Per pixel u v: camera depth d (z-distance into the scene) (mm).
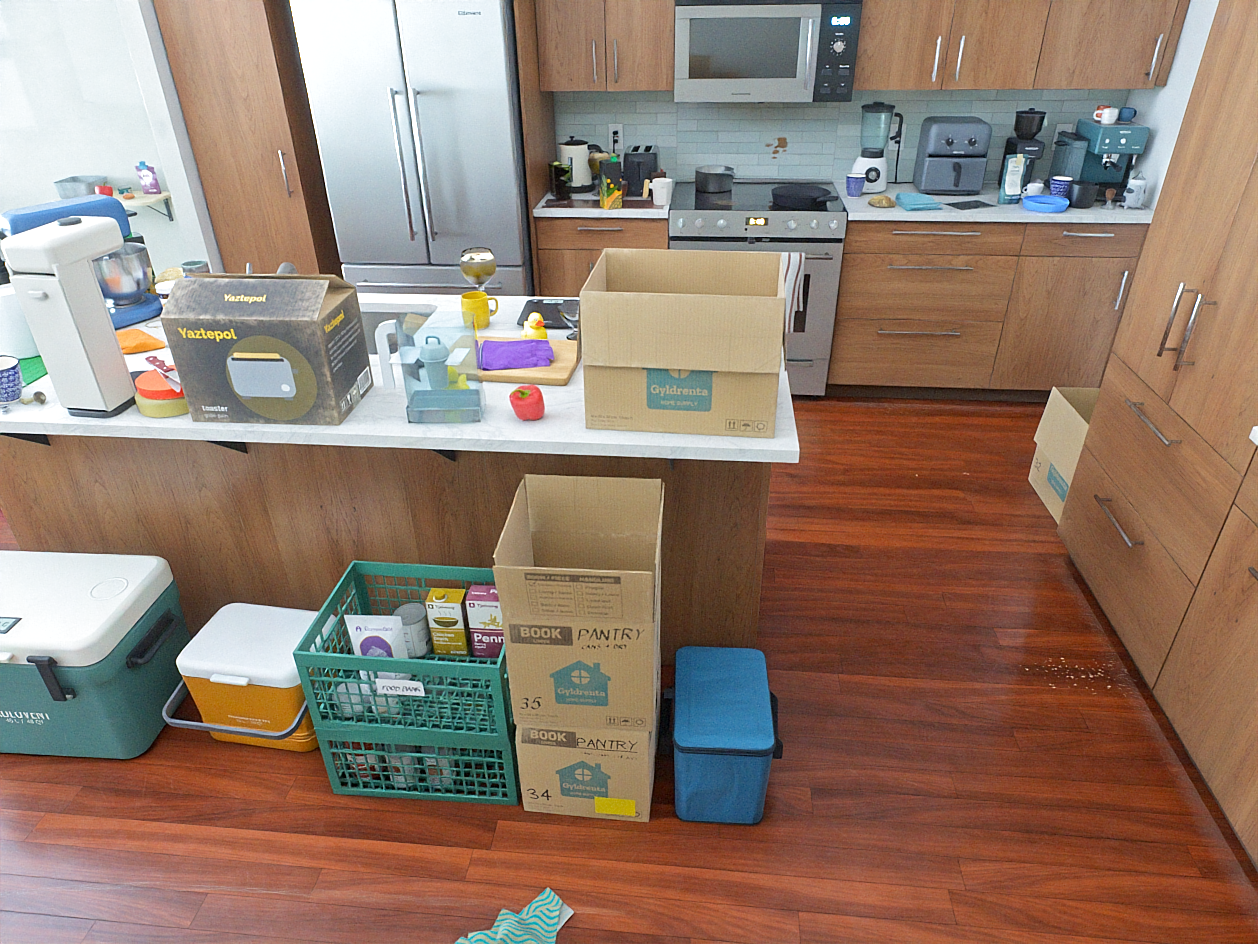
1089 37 3378
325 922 1826
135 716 2168
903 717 2306
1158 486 2246
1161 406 2247
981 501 3245
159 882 1913
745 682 2042
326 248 3994
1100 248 3516
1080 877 1891
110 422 1920
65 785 2150
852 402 4015
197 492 2340
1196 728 2032
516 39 3300
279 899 1873
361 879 1912
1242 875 1889
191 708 2373
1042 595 2749
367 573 2179
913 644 2557
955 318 3734
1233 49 1993
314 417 1880
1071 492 2776
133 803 2099
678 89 3571
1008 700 2354
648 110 3990
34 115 4311
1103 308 3643
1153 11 3311
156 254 4639
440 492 2254
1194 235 2124
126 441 2275
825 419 3865
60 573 2223
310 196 3816
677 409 1800
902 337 3804
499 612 2090
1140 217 3411
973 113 3853
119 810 2082
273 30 3445
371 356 2238
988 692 2382
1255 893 1852
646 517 1951
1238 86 1969
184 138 3658
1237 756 1875
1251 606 1848
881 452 3590
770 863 1932
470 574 2141
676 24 3445
